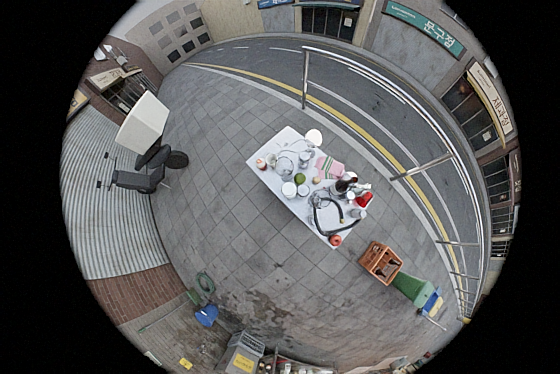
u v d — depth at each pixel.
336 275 0.923
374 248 0.888
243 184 1.294
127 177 0.675
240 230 1.132
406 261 0.834
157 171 1.141
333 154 1.357
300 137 0.731
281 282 0.932
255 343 0.517
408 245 0.907
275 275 0.962
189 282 0.860
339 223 0.558
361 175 1.257
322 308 0.778
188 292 0.709
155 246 0.855
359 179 1.244
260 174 0.665
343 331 0.573
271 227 1.135
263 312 0.779
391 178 1.189
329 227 0.556
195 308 0.623
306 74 1.040
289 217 1.161
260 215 1.179
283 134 0.744
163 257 0.863
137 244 0.559
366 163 1.301
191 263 0.972
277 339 0.579
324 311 0.758
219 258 1.021
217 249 1.057
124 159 0.858
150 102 0.470
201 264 0.980
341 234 0.539
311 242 1.067
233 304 0.804
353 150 1.364
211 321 0.499
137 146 0.497
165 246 1.019
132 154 1.141
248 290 0.893
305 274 0.954
